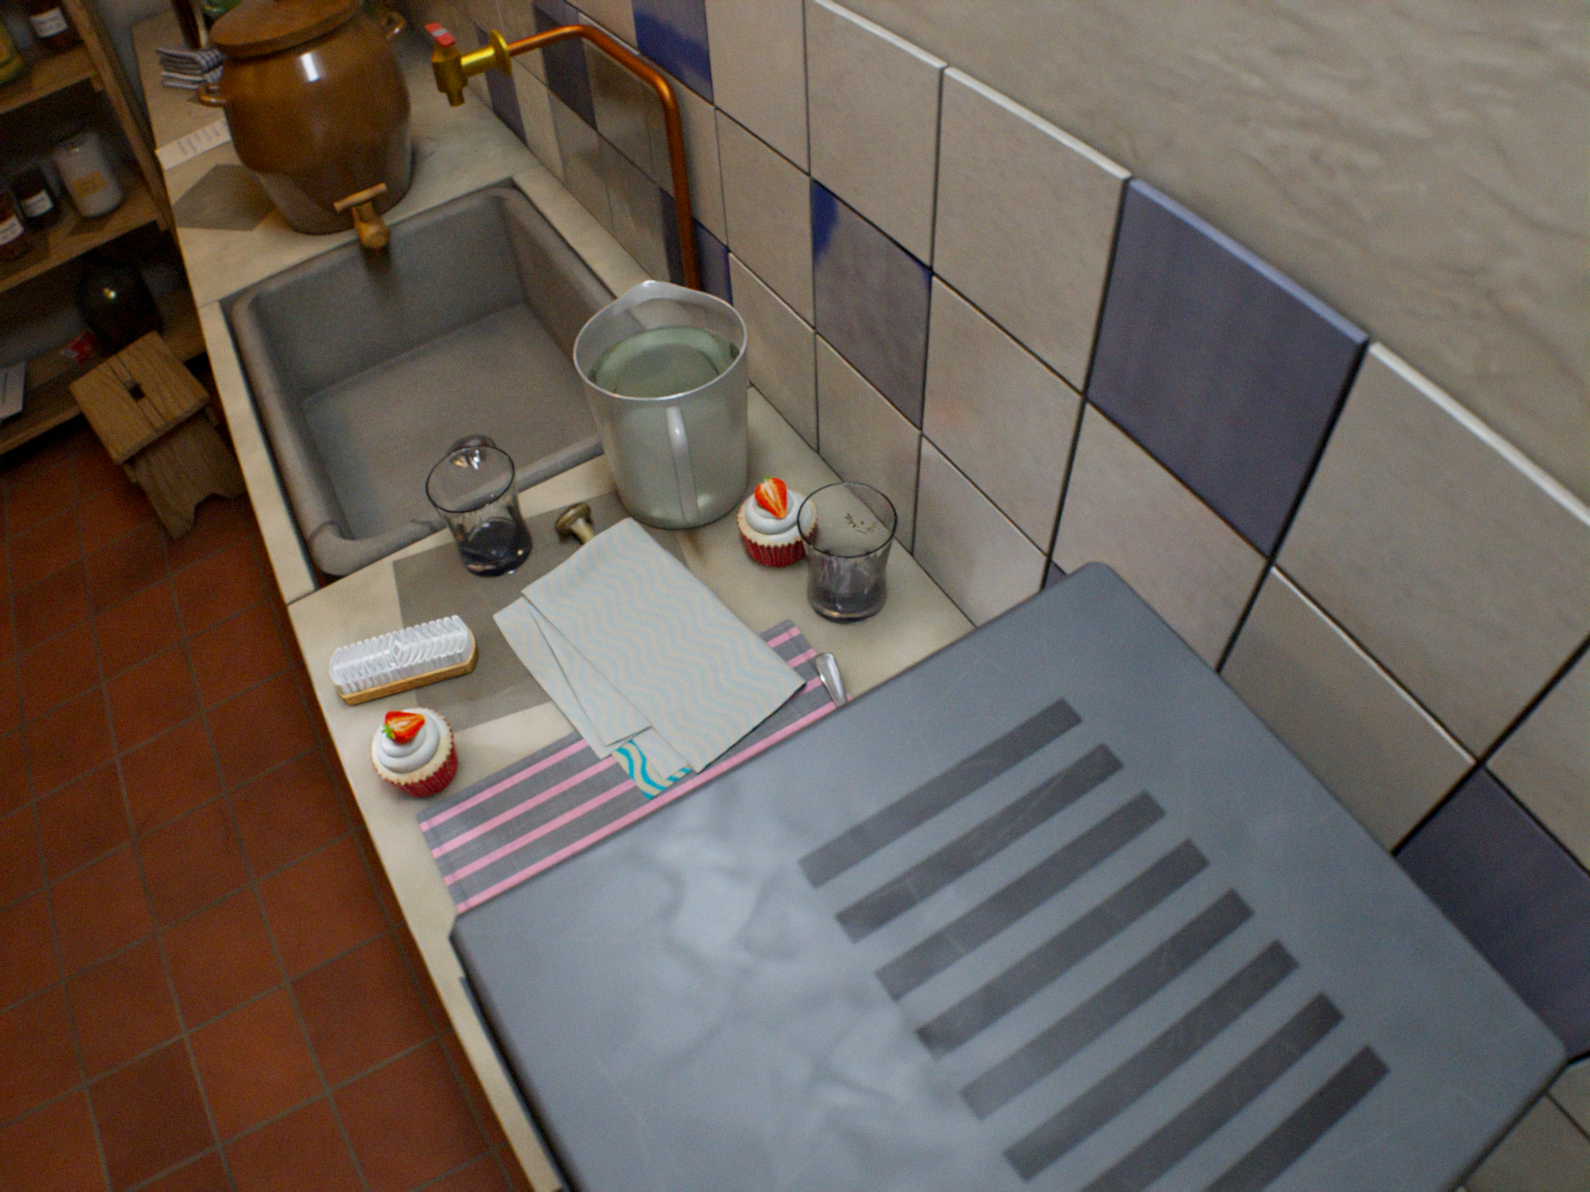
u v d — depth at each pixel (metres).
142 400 1.998
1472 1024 0.383
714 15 0.788
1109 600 0.532
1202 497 0.569
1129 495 0.622
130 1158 1.353
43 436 2.416
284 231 1.358
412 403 1.392
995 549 0.799
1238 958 0.413
